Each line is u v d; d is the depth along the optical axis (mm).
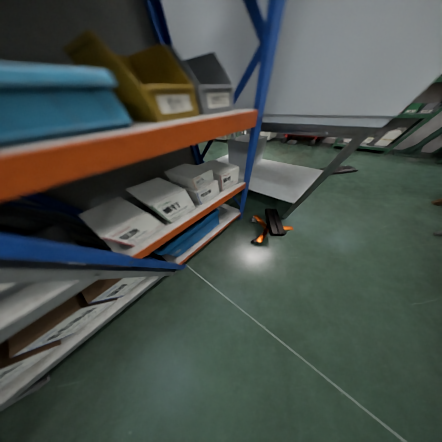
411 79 280
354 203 1117
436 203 1050
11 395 379
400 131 1704
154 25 317
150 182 414
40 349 411
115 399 436
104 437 388
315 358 482
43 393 452
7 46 234
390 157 1795
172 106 227
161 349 519
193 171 420
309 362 476
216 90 266
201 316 591
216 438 378
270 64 273
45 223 408
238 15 341
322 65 330
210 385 448
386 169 1543
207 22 383
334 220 984
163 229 413
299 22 300
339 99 359
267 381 449
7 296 269
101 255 271
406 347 492
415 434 369
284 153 2110
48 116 138
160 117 224
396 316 559
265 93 318
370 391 424
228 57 419
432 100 1525
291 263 753
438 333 515
